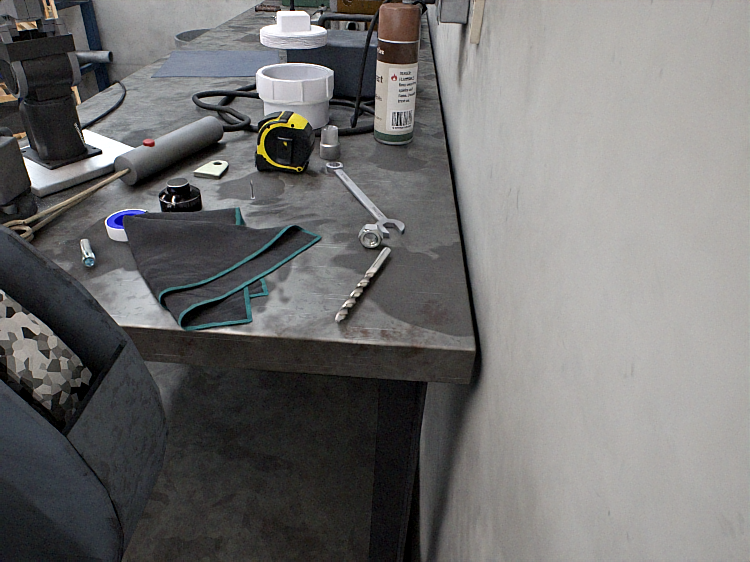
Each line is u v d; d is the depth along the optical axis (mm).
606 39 236
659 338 175
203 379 1255
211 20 3363
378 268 556
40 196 672
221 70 1236
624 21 217
